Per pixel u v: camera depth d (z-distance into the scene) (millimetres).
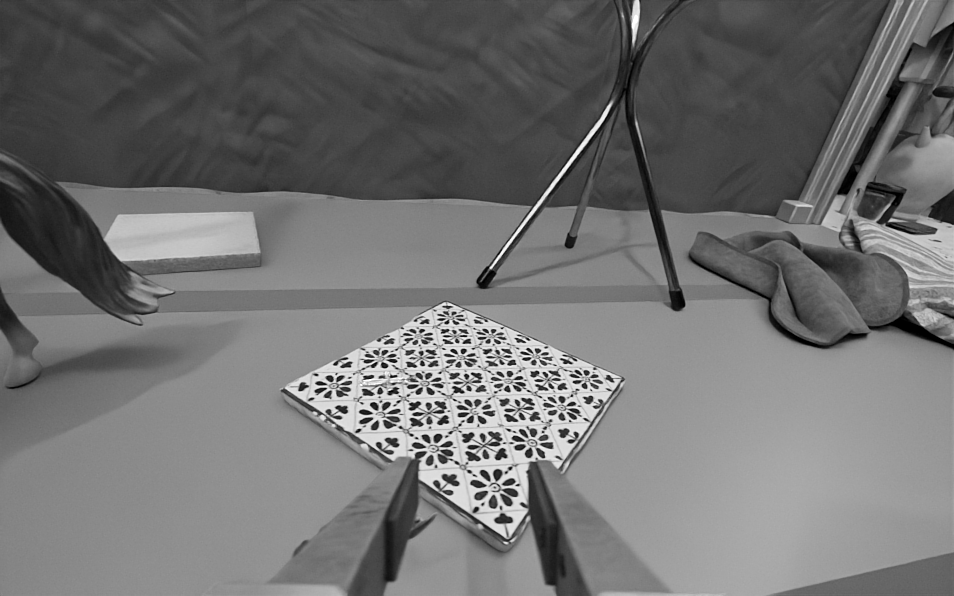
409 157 517
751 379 283
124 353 237
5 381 206
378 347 253
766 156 638
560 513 82
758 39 540
